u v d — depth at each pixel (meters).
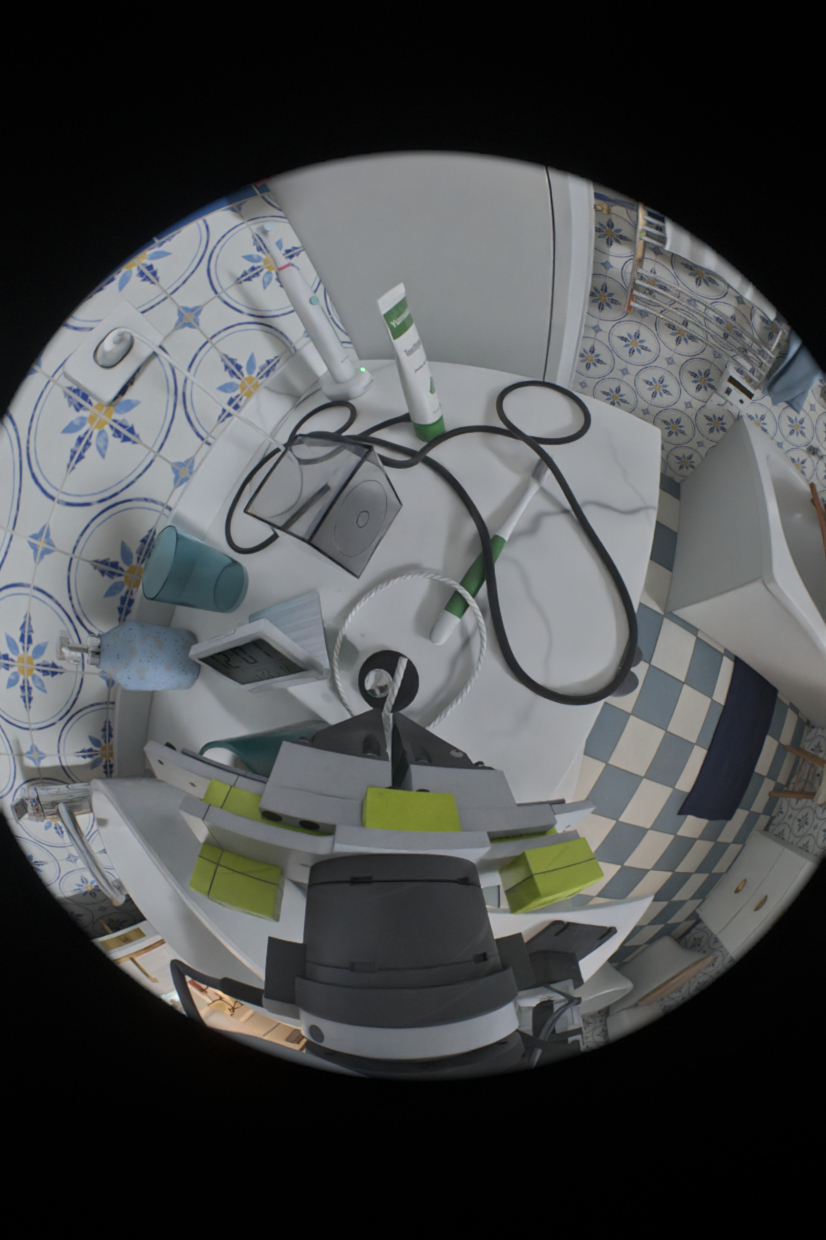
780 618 0.344
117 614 0.201
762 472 0.315
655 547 0.868
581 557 0.192
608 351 0.544
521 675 0.181
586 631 0.183
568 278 0.110
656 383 0.537
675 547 0.847
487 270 0.137
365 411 0.263
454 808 0.073
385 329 0.271
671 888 0.528
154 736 0.255
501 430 0.217
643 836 0.669
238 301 0.128
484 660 0.194
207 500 0.260
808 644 0.269
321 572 0.233
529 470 0.213
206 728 0.234
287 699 0.219
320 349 0.201
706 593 0.580
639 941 0.444
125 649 0.157
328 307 0.229
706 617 0.637
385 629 0.212
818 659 0.239
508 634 0.194
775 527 0.297
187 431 0.197
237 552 0.255
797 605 0.256
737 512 0.452
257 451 0.291
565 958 0.141
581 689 0.177
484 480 0.219
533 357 0.242
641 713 0.786
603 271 0.242
